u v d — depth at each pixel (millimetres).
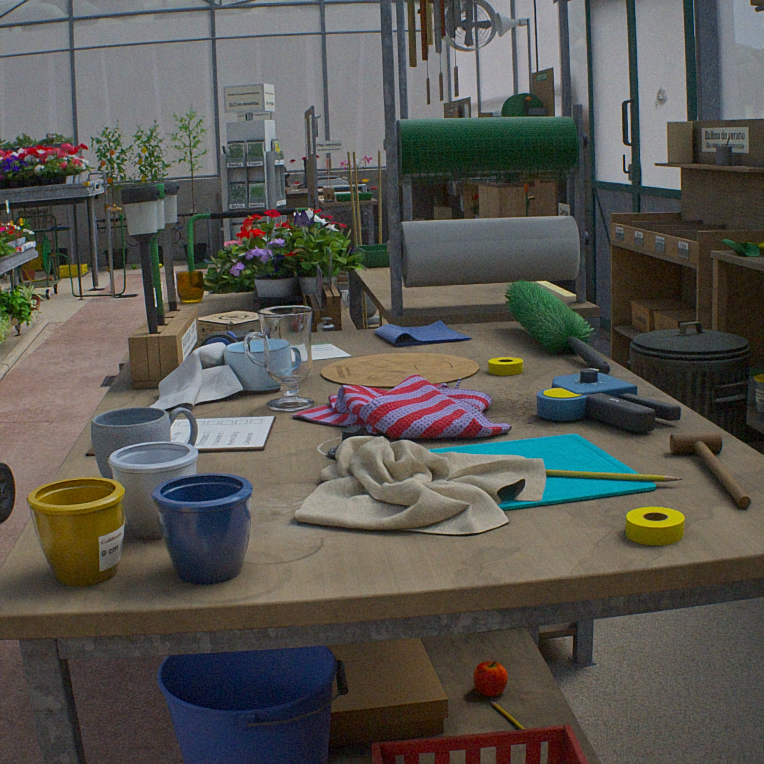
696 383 3160
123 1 11643
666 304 4874
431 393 1382
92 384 5728
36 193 8973
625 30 5826
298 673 1682
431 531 1000
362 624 904
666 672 2359
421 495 1007
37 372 6124
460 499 1034
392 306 2206
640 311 4895
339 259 2649
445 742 1486
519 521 1022
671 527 938
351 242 7884
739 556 902
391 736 1791
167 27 11773
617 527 992
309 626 899
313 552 964
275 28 11923
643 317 4852
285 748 1478
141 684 2404
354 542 986
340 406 1440
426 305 2343
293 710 1465
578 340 1754
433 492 1014
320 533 1012
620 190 6145
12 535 3411
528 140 2175
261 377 1591
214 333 1759
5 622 837
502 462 1145
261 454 1284
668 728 2116
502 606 883
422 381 1418
